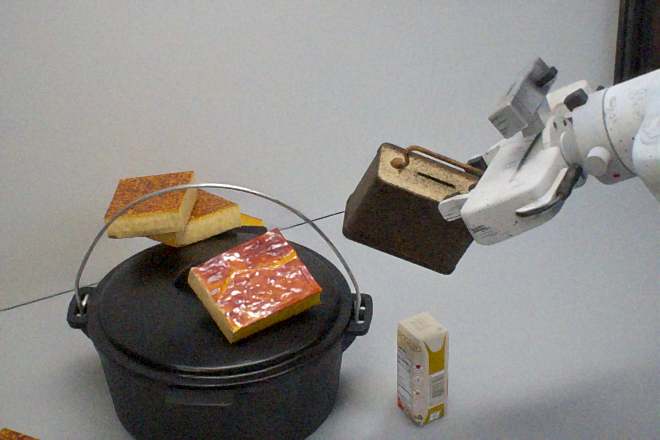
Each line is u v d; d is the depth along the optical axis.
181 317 1.598
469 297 1.843
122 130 1.802
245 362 1.554
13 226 1.796
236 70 1.832
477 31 1.961
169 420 1.586
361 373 1.733
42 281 1.847
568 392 1.700
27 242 1.814
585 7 2.019
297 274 1.593
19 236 1.806
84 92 1.758
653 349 1.757
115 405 1.655
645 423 1.656
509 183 1.351
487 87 2.008
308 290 1.585
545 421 1.662
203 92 1.826
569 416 1.668
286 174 1.931
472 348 1.765
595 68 2.074
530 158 1.385
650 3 2.023
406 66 1.937
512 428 1.654
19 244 1.810
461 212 1.357
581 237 1.939
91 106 1.770
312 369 1.581
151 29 1.760
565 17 2.012
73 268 1.857
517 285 1.861
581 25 2.030
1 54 1.694
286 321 1.596
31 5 1.683
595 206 1.995
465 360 1.748
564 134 1.396
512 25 1.981
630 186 2.032
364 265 1.900
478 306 1.829
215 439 1.591
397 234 1.471
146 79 1.786
